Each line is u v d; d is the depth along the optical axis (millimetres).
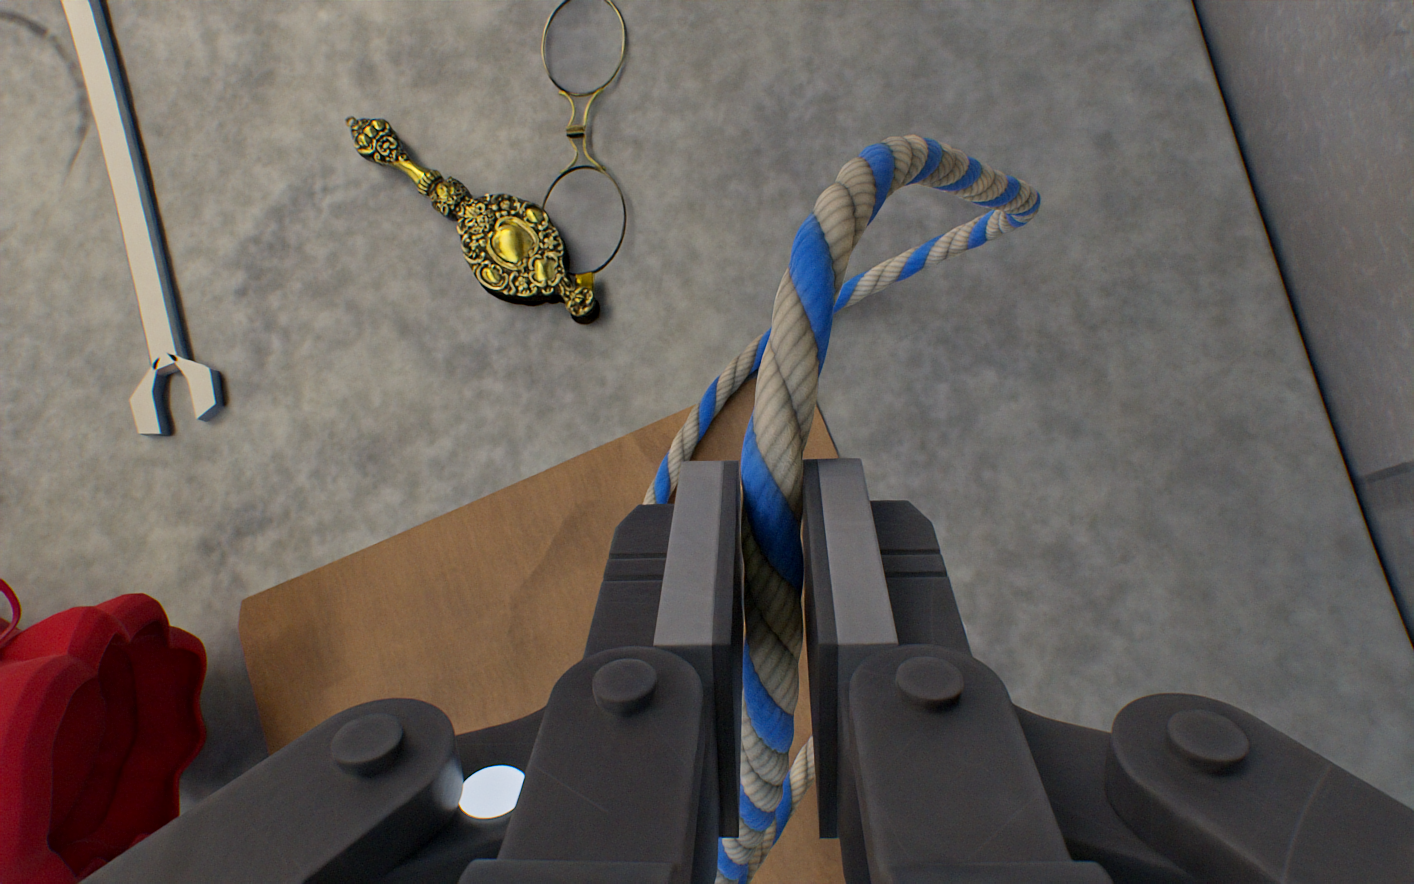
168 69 375
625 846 66
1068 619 286
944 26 326
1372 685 270
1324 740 270
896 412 305
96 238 367
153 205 365
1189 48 311
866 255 316
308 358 343
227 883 65
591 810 69
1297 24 263
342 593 324
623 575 103
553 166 341
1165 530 286
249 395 344
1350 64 245
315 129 360
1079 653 284
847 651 86
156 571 338
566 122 343
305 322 346
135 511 343
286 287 350
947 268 311
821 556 97
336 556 328
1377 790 68
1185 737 71
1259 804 67
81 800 307
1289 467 284
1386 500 271
